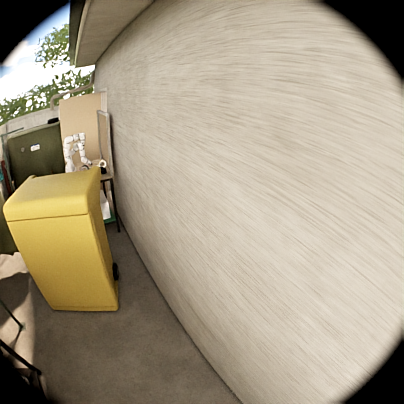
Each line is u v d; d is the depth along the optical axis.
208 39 0.694
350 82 0.339
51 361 1.339
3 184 3.099
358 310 0.437
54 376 1.205
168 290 2.014
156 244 1.940
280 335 0.756
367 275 0.413
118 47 1.831
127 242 3.011
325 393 0.522
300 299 0.641
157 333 1.876
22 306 1.780
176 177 1.249
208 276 1.197
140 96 1.483
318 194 0.521
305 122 0.495
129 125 1.882
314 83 0.426
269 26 0.452
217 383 1.437
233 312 1.049
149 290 2.336
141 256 2.705
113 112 2.430
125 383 1.359
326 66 0.374
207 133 0.889
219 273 1.082
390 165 0.319
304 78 0.445
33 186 1.537
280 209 0.655
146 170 1.699
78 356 1.490
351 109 0.367
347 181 0.434
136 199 2.196
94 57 2.911
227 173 0.844
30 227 1.378
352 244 0.450
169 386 1.394
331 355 0.520
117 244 2.958
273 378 0.836
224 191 0.890
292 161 0.571
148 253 2.312
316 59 0.388
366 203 0.398
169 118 1.154
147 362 1.587
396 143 0.290
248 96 0.638
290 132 0.548
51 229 1.438
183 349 1.743
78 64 3.269
